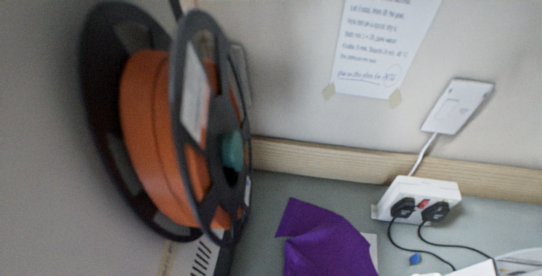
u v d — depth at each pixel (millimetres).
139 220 176
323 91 368
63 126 114
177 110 115
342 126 426
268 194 524
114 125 132
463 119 374
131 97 131
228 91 182
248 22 297
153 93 132
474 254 485
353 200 526
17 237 100
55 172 113
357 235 489
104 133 126
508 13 259
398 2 260
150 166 148
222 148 182
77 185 124
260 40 314
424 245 489
